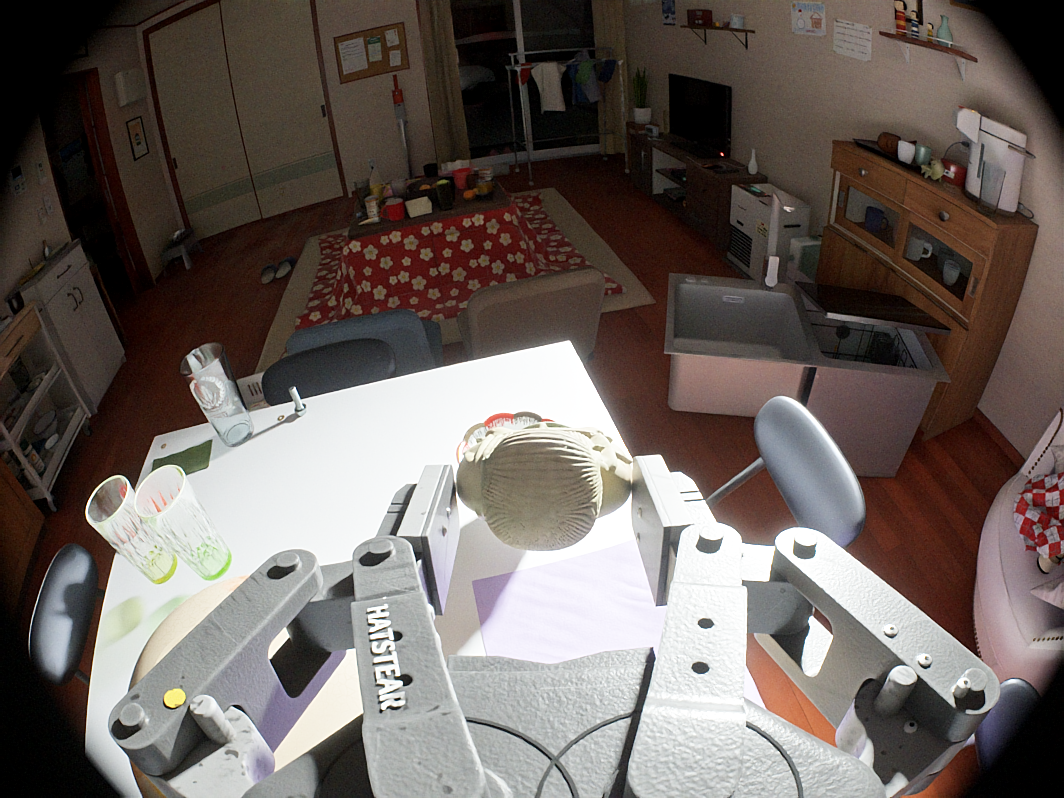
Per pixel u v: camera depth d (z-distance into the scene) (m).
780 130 2.396
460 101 3.869
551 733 0.057
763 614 0.091
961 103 1.201
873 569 1.196
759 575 0.091
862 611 0.069
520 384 0.816
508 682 0.066
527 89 4.099
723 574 0.085
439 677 0.060
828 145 2.073
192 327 2.650
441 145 4.084
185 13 2.646
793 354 1.461
